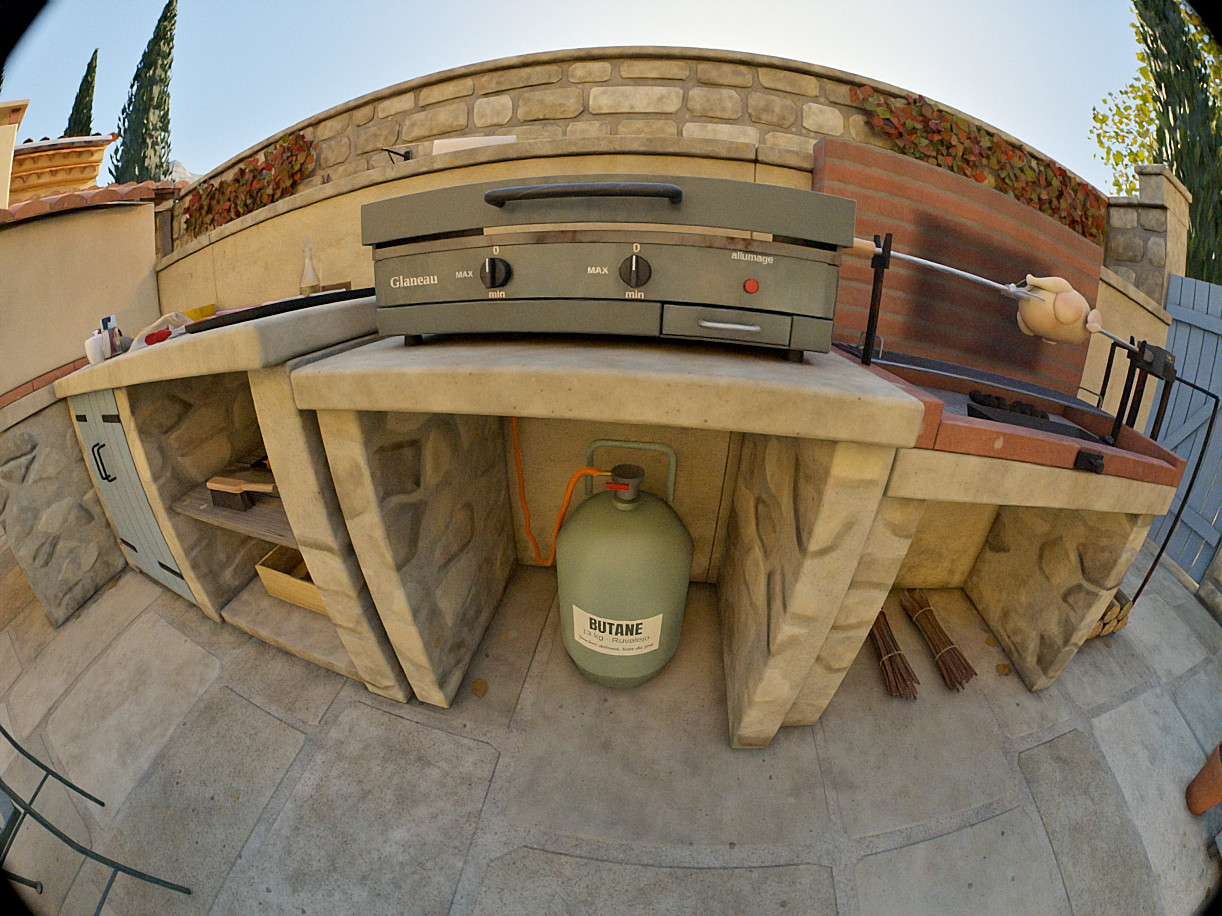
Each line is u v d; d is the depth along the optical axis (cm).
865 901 42.1
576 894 49.8
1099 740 50.1
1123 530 52.6
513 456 118.8
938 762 65.6
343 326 59.8
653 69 160.0
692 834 61.0
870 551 59.3
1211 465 72.2
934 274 74.3
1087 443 44.5
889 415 40.3
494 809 64.3
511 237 47.9
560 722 84.7
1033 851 35.6
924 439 47.5
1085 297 64.6
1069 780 45.7
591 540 79.6
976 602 110.4
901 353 82.5
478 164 84.9
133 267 87.4
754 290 46.5
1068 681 72.4
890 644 93.7
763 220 42.6
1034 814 43.6
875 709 83.2
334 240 95.2
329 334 56.7
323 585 68.3
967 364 81.7
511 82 168.5
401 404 47.0
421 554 74.3
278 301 56.2
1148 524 47.3
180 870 26.6
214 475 90.5
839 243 42.2
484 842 57.6
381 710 81.1
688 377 42.1
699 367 45.4
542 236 47.5
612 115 176.0
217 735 60.1
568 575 82.1
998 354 78.5
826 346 49.3
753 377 42.4
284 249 96.9
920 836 51.2
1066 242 60.2
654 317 50.8
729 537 114.4
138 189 71.8
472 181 86.7
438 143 164.4
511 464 120.1
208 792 46.4
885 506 55.7
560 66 164.1
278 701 75.3
